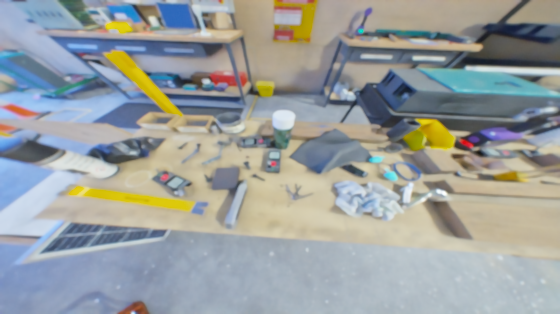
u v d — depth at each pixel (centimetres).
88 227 57.0
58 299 70.3
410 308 70.6
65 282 74.4
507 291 75.5
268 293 73.2
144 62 202.8
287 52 177.8
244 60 190.7
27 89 186.3
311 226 33.8
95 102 196.7
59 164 31.2
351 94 179.3
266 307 69.9
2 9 156.1
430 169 43.4
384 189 38.3
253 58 187.4
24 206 72.8
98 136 76.8
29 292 71.7
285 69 198.6
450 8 132.7
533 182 43.5
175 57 193.1
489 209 34.1
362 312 69.4
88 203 36.4
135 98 206.4
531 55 163.5
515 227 31.4
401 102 61.6
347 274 78.9
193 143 51.9
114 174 41.4
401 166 46.7
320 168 41.4
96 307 68.7
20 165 123.5
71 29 133.2
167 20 131.6
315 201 38.0
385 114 65.2
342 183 40.5
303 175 43.5
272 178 42.6
